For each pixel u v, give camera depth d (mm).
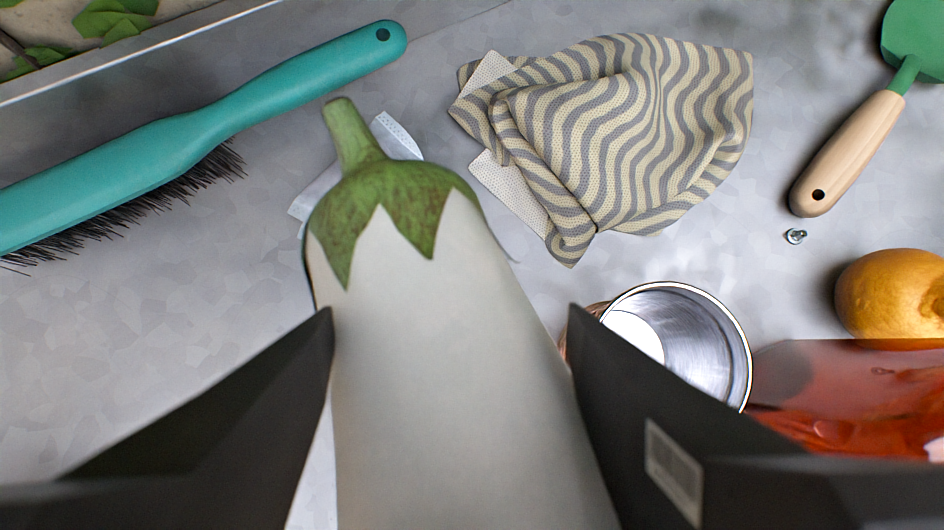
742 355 273
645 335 363
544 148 353
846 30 421
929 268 326
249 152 381
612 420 101
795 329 381
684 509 77
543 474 102
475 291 123
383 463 107
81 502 52
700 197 381
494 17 407
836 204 398
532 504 98
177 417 80
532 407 110
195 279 365
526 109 348
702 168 374
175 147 317
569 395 119
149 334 358
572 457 107
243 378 91
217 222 372
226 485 78
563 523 97
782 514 58
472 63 397
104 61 293
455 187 136
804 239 392
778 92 410
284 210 376
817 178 374
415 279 121
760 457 72
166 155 317
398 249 123
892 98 378
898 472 53
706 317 291
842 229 395
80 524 52
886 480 52
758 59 413
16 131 308
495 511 97
